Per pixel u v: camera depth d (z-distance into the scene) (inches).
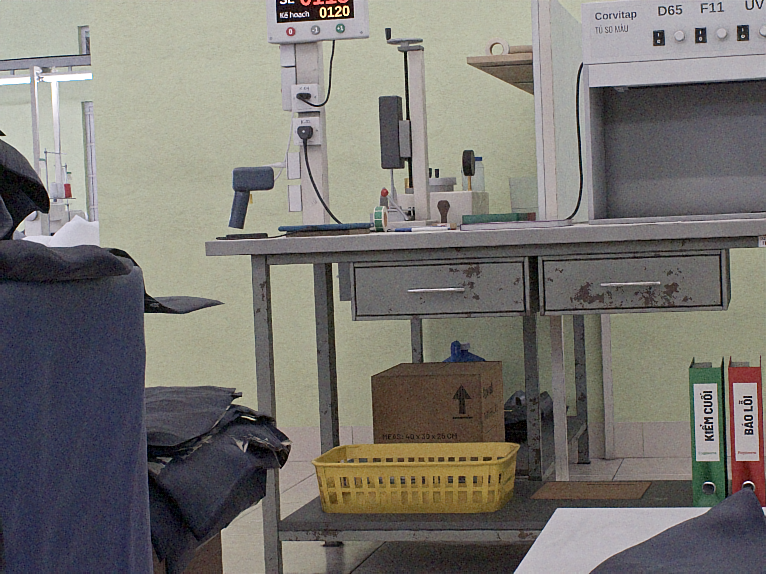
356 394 236.75
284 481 220.46
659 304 145.71
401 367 193.90
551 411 221.55
